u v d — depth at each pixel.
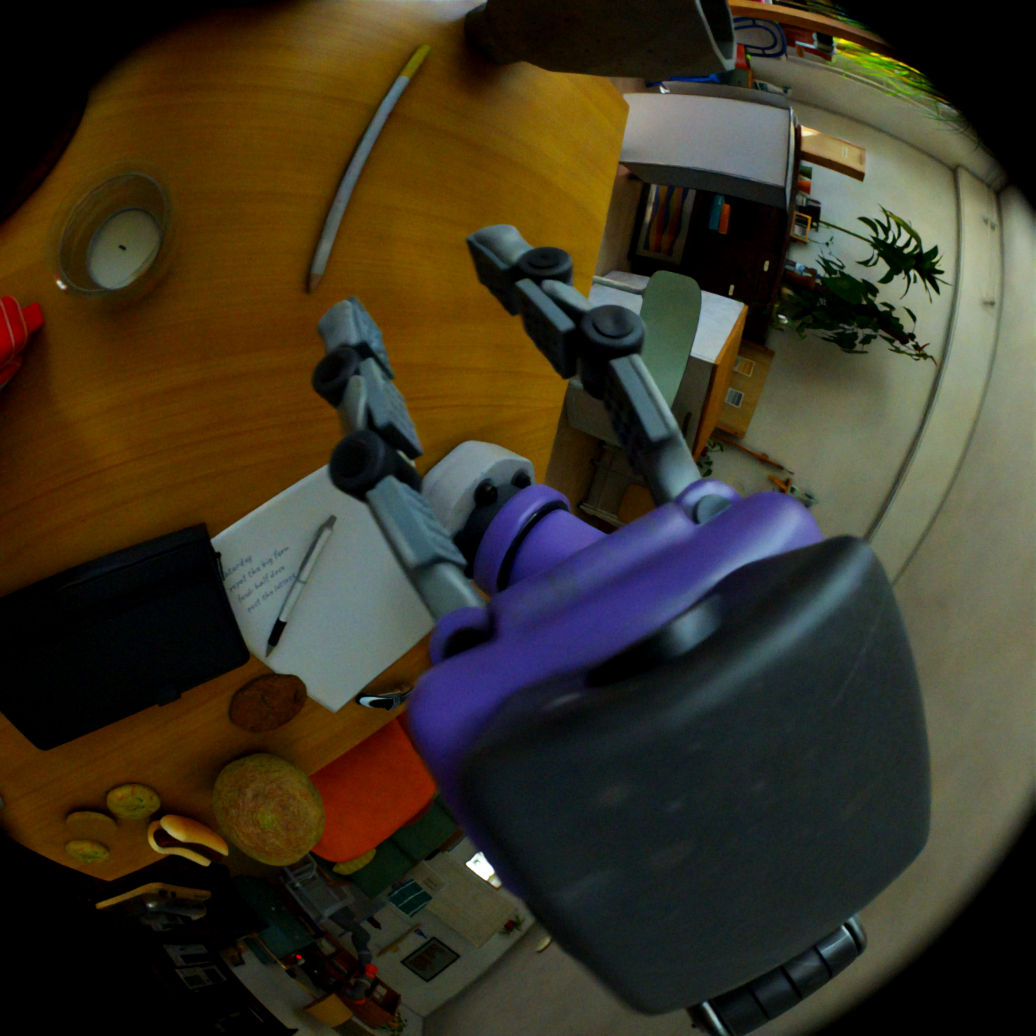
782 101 0.462
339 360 0.069
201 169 0.069
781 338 1.667
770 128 0.576
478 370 0.304
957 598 0.764
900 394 1.233
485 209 0.212
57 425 0.070
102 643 0.108
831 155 0.682
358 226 0.157
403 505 0.058
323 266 0.151
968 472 0.871
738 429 1.994
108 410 0.095
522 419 0.395
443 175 0.171
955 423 0.935
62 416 0.071
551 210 0.258
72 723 0.081
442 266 0.218
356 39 0.058
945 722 0.512
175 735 0.181
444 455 0.325
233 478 0.176
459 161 0.170
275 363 0.167
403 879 2.082
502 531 0.286
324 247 0.144
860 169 0.611
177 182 0.063
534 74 0.142
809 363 1.603
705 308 1.337
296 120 0.084
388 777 0.747
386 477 0.061
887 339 1.090
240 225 0.106
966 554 0.779
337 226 0.142
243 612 0.216
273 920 1.090
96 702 0.102
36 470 0.064
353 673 0.361
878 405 1.367
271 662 0.256
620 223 1.493
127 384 0.099
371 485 0.061
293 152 0.098
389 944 2.024
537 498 0.299
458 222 0.204
